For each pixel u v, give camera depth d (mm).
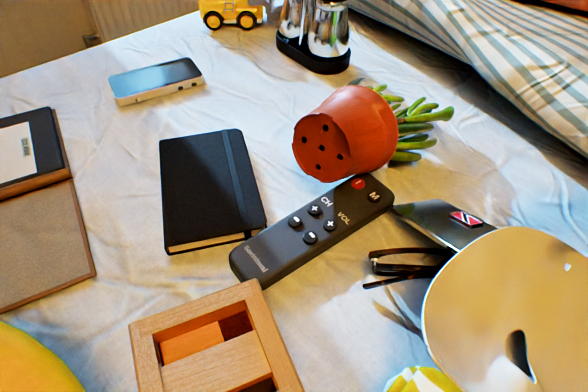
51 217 353
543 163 412
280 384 208
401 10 513
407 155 384
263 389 220
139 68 513
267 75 527
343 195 356
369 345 281
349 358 275
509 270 272
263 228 344
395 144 342
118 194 381
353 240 345
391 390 233
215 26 608
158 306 301
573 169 406
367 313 298
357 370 269
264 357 222
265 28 621
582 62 417
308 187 388
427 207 349
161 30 614
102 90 501
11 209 359
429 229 308
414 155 388
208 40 592
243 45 582
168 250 328
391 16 537
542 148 429
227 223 336
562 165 410
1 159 393
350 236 348
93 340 283
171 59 554
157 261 329
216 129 449
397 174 401
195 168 382
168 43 585
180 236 327
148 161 412
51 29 1329
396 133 338
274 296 308
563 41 447
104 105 479
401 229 353
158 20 1472
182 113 469
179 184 368
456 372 218
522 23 479
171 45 581
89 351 278
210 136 414
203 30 614
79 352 277
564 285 275
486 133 447
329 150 323
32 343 222
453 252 281
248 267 305
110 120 459
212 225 335
